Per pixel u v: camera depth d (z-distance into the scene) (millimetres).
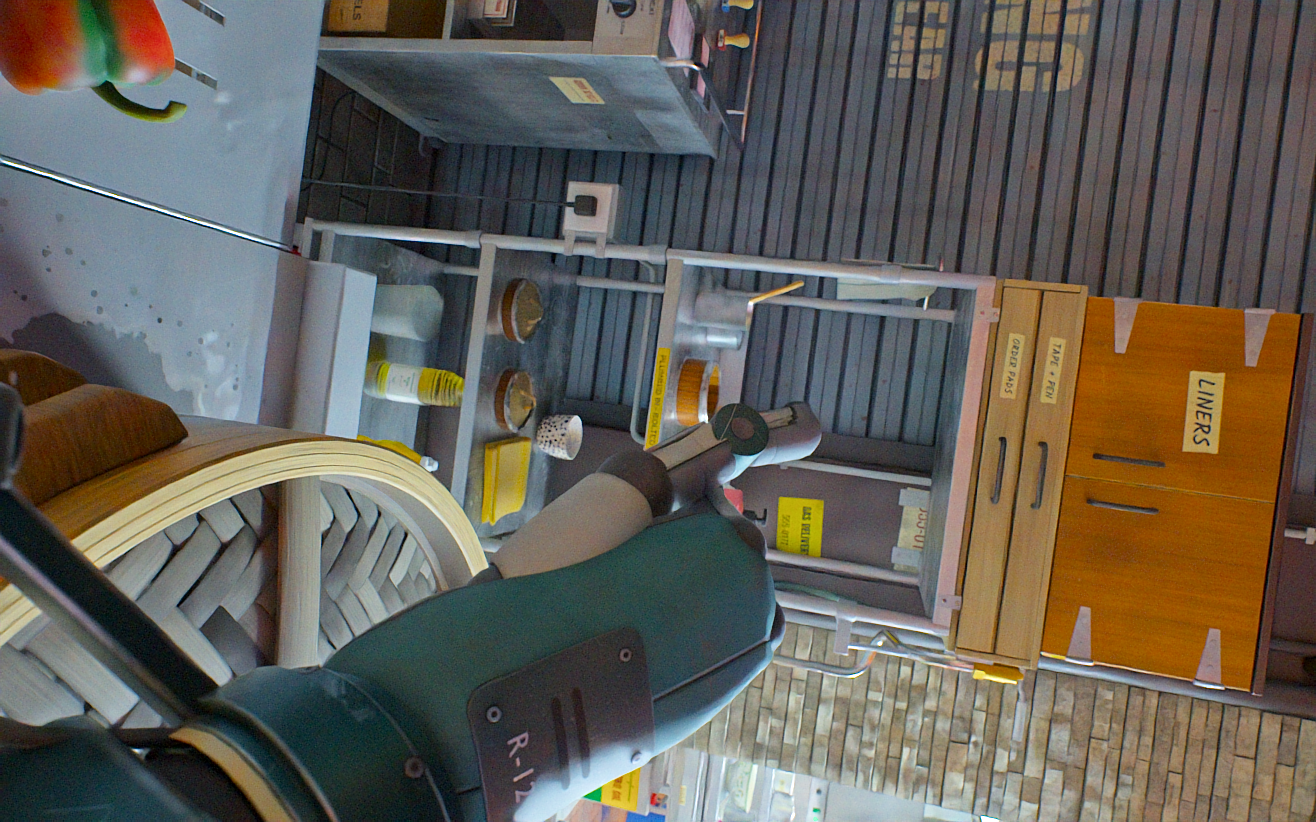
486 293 1539
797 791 5345
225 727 133
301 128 612
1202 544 1254
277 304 611
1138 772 1675
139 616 137
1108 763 1693
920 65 1902
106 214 470
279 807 123
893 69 1916
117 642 133
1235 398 1249
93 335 471
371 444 380
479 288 1542
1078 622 1291
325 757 128
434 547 488
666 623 178
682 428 1604
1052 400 1301
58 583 129
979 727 1749
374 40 1494
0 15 368
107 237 472
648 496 204
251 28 554
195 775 127
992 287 1326
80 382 336
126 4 392
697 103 1631
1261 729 1623
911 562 1790
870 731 1802
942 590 1332
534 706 157
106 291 476
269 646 348
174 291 521
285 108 593
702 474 215
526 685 157
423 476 426
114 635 133
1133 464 1280
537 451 1852
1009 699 1734
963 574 1340
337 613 395
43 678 258
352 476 399
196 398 549
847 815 5265
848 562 1791
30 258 432
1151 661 1266
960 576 1341
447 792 143
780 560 1819
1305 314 1227
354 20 1549
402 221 2176
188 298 532
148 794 115
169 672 138
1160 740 1667
